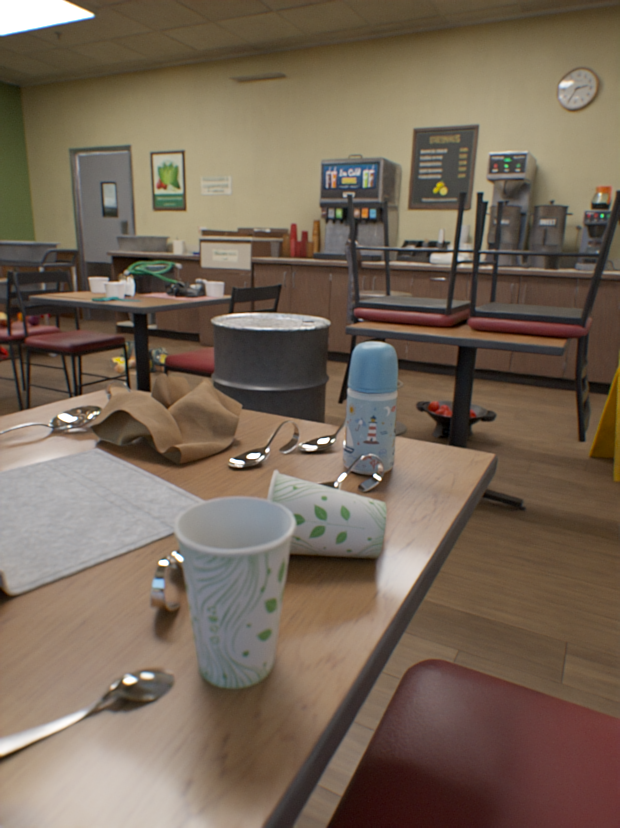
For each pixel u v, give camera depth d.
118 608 0.469
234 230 6.289
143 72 6.350
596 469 2.872
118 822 0.297
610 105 4.495
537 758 0.646
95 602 0.476
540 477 2.749
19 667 0.401
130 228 6.985
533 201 4.895
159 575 0.444
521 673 1.468
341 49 5.326
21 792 0.311
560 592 1.823
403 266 4.769
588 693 1.408
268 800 0.311
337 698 0.382
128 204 6.914
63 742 0.343
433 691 0.742
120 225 7.045
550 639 1.600
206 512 0.411
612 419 2.909
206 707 0.372
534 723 0.696
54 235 7.537
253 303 5.602
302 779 0.328
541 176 4.824
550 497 2.528
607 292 4.169
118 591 0.491
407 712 0.711
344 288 5.089
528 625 1.657
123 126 6.639
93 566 0.528
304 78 5.547
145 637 0.435
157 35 5.349
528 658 1.522
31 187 7.526
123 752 0.337
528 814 0.582
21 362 3.958
